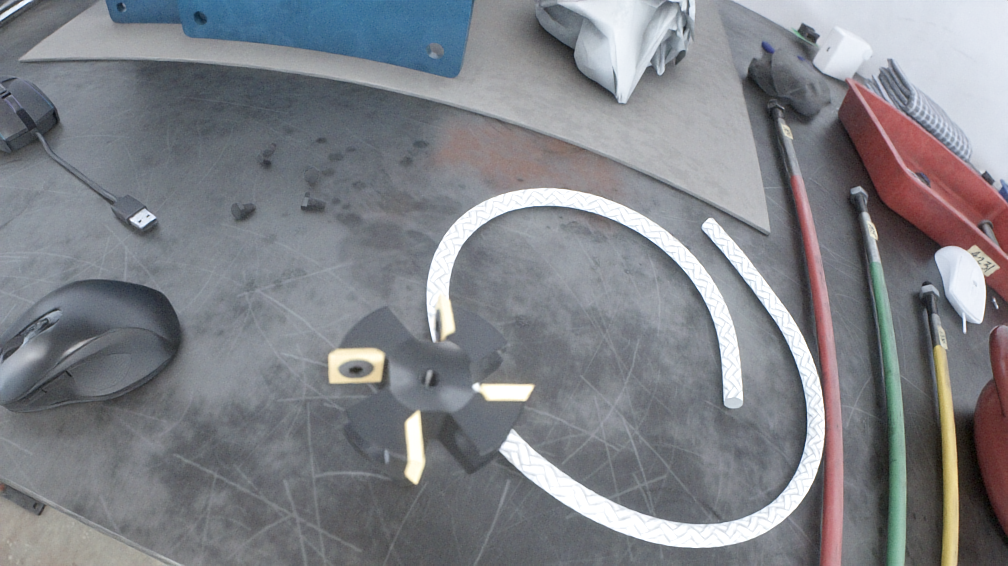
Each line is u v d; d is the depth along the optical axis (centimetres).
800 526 24.4
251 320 27.5
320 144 32.3
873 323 29.7
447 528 24.2
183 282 28.4
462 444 17.0
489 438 16.0
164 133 33.0
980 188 35.7
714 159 33.8
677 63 38.3
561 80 36.0
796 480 24.2
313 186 30.9
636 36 30.2
